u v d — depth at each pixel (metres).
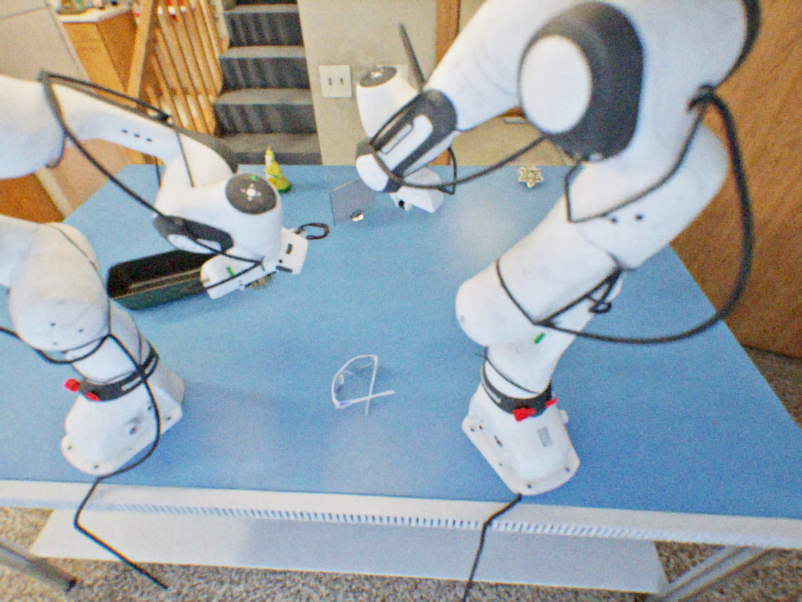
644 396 0.864
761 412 0.832
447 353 0.957
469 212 1.384
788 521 0.693
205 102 2.574
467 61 0.472
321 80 1.628
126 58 4.465
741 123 1.542
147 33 1.989
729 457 0.768
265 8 2.804
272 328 1.027
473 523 0.718
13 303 0.578
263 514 0.745
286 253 0.728
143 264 1.140
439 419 0.837
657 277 1.128
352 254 1.235
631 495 0.724
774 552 0.833
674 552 1.453
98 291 0.631
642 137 0.347
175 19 4.517
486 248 1.240
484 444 0.786
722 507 0.707
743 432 0.803
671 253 1.200
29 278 0.589
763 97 1.473
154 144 0.611
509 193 1.465
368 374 0.920
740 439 0.793
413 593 1.384
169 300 1.099
